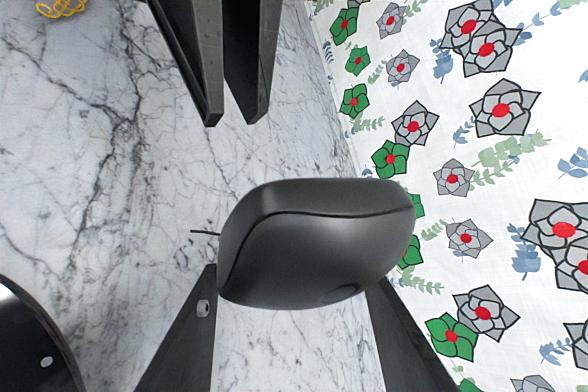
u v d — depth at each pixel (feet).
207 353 0.330
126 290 0.615
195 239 0.760
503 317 1.010
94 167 0.652
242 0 0.344
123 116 0.738
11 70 0.606
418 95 1.220
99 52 0.752
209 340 0.340
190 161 0.830
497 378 1.030
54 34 0.689
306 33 1.630
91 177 0.641
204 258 0.760
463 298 1.109
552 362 0.913
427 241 1.210
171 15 0.339
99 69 0.736
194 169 0.830
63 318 0.532
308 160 1.231
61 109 0.646
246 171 0.965
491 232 1.030
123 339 0.583
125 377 0.565
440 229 1.167
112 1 0.830
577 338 0.867
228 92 1.033
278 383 0.785
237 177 0.930
